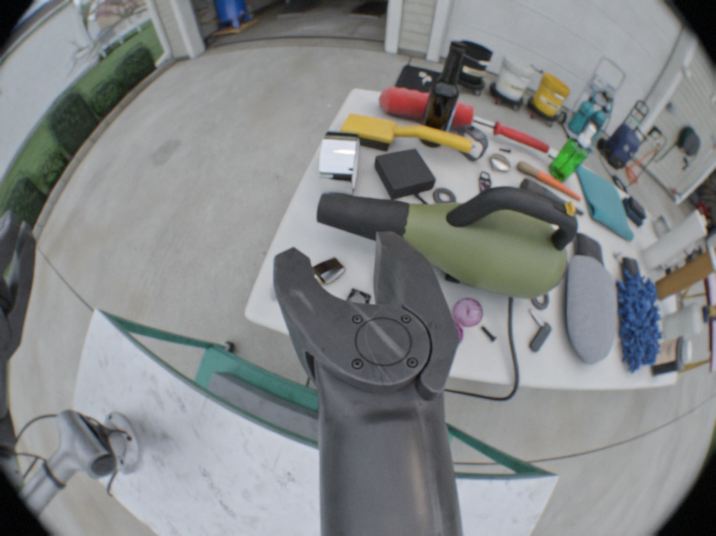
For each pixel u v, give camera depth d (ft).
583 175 1.520
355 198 1.045
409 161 1.370
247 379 2.512
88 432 0.541
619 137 4.461
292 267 0.497
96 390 0.892
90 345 1.005
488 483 0.797
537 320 1.092
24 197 3.206
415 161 1.371
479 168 1.508
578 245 1.218
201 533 0.617
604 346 0.905
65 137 4.478
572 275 1.107
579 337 0.955
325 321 0.382
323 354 0.339
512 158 1.574
